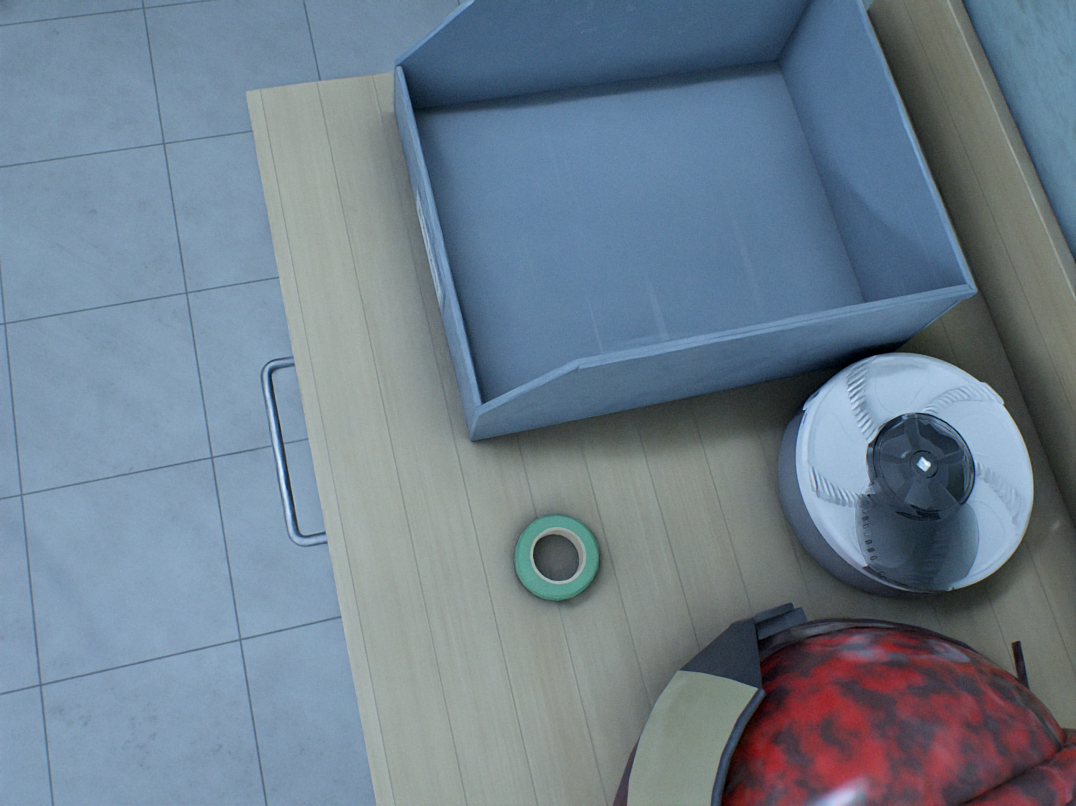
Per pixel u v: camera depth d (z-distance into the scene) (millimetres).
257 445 1661
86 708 1506
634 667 733
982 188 839
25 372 1653
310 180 825
